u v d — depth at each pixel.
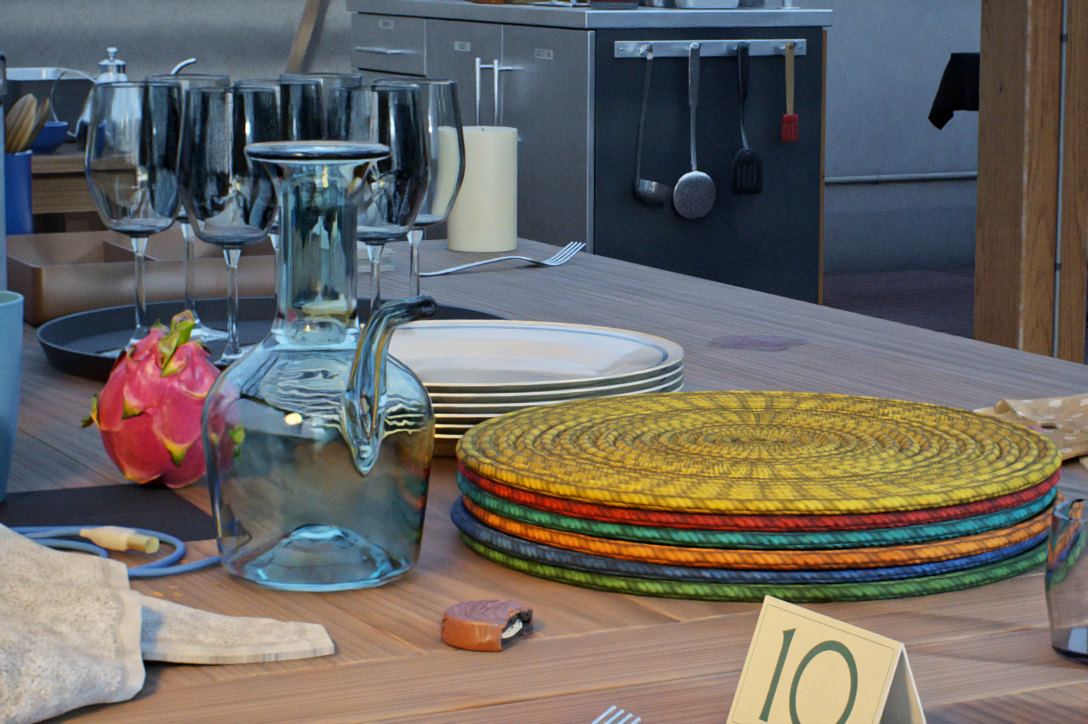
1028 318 3.656
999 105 3.661
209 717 1.124
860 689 1.062
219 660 1.203
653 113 5.992
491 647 1.231
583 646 1.246
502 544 1.389
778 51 6.119
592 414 1.557
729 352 2.123
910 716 1.069
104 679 1.130
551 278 2.561
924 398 1.923
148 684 1.172
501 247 2.767
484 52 6.334
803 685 1.090
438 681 1.184
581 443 1.463
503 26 6.240
